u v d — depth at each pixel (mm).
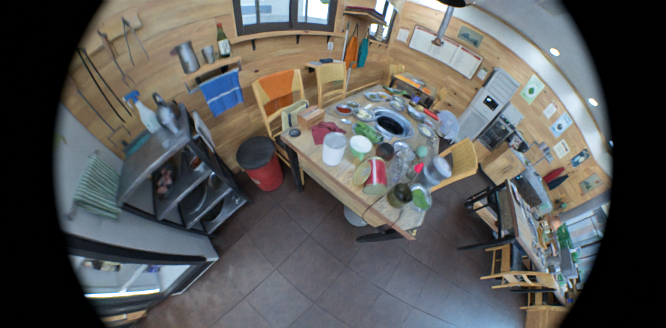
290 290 678
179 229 439
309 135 600
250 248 814
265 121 885
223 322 371
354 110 741
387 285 745
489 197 885
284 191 1157
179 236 441
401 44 1887
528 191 854
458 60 1346
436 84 1959
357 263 858
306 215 1057
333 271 808
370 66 2001
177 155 532
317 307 620
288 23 680
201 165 513
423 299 632
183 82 316
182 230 462
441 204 1234
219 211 811
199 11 211
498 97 1022
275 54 775
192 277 452
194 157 524
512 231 422
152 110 302
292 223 1000
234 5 322
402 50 1966
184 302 333
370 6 945
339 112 700
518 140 940
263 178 930
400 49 1976
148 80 211
